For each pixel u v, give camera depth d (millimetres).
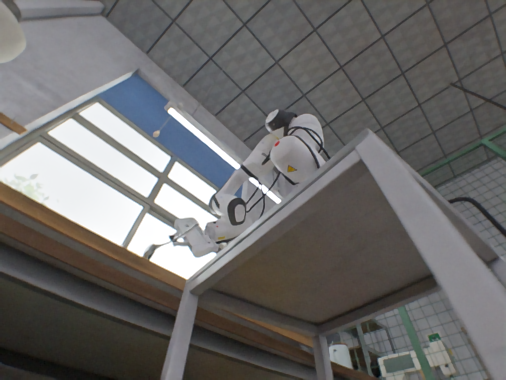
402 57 3075
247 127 3749
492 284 120
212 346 586
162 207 2096
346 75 3242
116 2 2727
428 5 2693
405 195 193
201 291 451
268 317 528
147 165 2255
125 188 1913
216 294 488
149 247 849
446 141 3835
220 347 601
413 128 3708
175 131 2721
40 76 1678
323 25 2875
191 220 940
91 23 2542
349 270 444
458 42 2928
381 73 3211
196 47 3050
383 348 3424
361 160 266
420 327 3288
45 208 465
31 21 1883
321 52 3069
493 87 3263
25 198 447
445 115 3558
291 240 390
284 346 711
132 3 2738
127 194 1906
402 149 3948
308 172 665
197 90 3398
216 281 427
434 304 3351
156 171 2302
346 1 2709
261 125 3725
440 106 3473
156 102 2755
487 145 1649
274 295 504
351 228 371
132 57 2802
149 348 715
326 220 360
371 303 523
